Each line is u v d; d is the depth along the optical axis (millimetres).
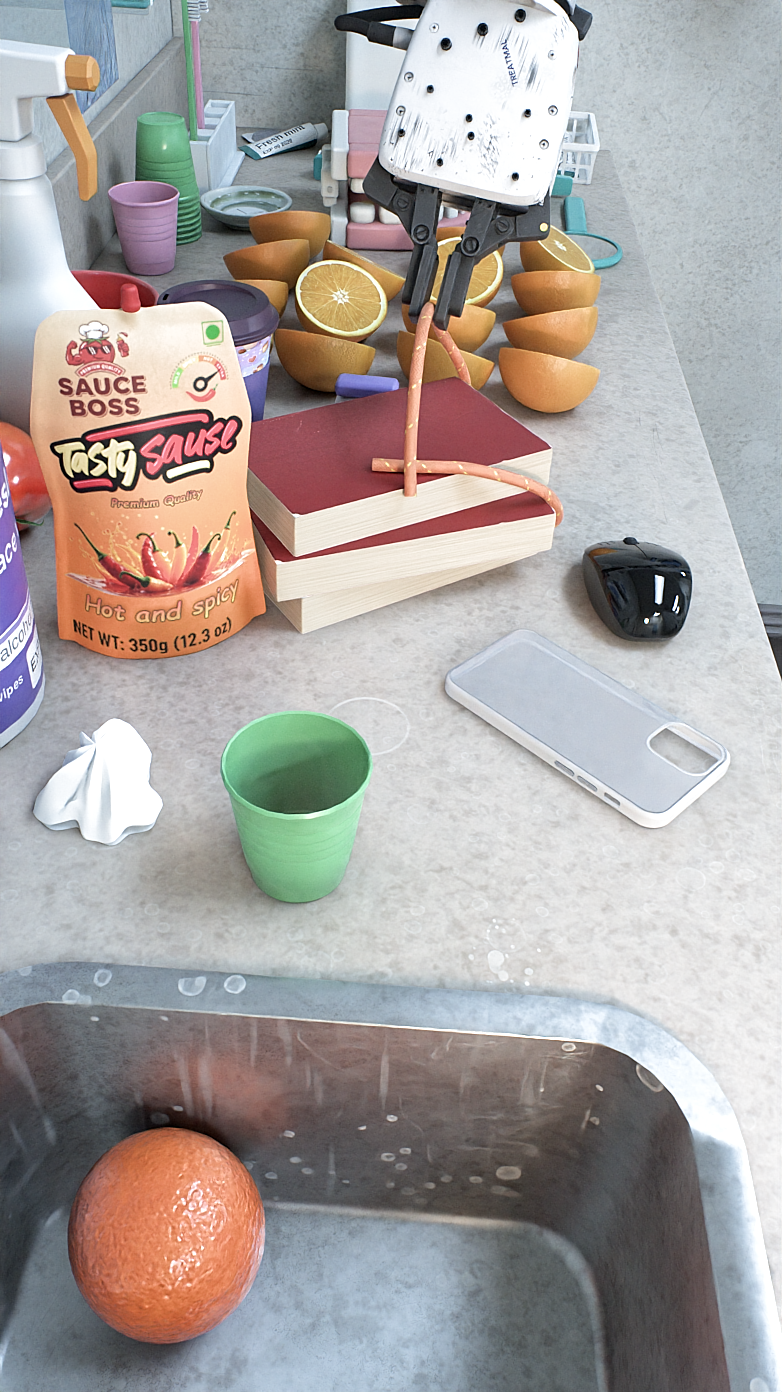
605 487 800
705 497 796
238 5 1369
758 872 534
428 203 639
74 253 1016
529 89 614
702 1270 400
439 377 855
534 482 666
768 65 1378
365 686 624
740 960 495
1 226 638
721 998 479
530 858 534
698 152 1447
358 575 647
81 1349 494
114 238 1132
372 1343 501
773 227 1503
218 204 1187
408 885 518
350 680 627
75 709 599
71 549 598
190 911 502
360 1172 526
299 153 1379
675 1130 441
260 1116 503
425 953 490
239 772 498
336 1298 515
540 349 917
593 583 677
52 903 502
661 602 649
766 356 1620
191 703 607
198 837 535
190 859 524
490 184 627
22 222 635
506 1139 503
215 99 1440
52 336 523
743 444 1713
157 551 588
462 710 612
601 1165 494
